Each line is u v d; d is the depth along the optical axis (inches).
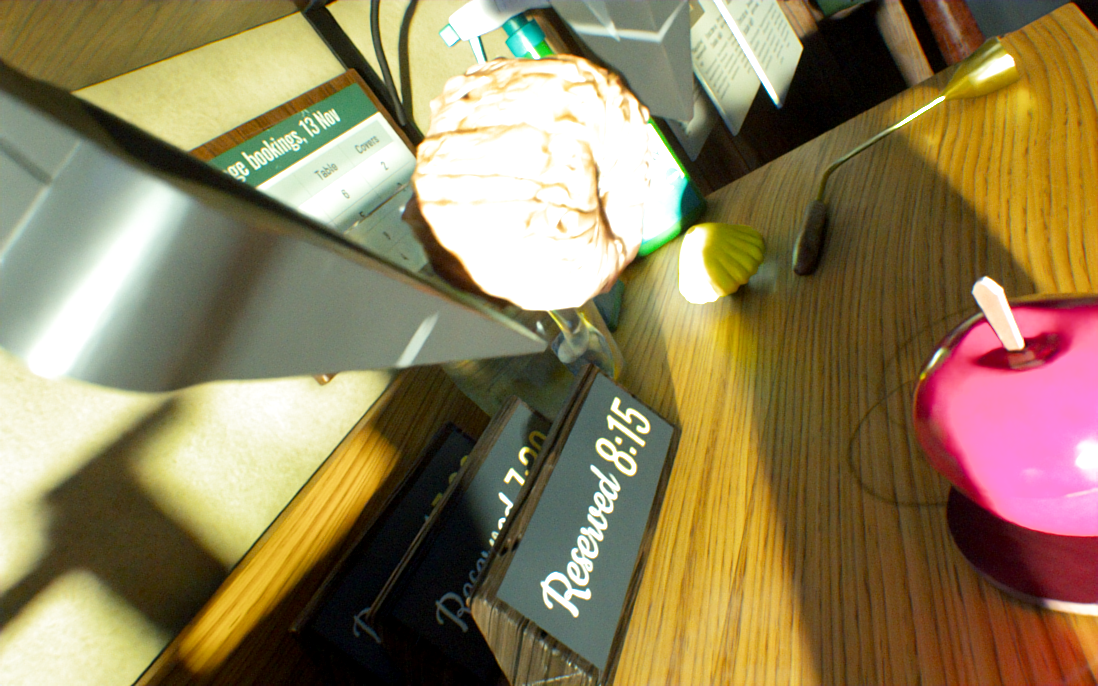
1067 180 13.25
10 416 14.09
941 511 9.16
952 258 13.55
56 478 14.28
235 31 21.06
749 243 17.63
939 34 54.65
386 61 24.00
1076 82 16.05
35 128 2.38
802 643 8.90
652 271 24.15
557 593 10.78
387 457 18.69
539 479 11.99
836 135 23.39
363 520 17.53
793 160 24.12
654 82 4.75
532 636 10.18
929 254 14.17
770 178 24.14
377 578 14.44
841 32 69.84
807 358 13.96
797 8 70.07
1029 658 7.16
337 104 22.76
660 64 4.51
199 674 13.80
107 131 3.67
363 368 3.70
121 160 2.40
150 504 15.34
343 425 19.52
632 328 21.13
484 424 21.67
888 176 18.31
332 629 13.52
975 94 18.41
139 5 15.55
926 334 12.22
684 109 4.80
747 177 25.86
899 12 67.10
